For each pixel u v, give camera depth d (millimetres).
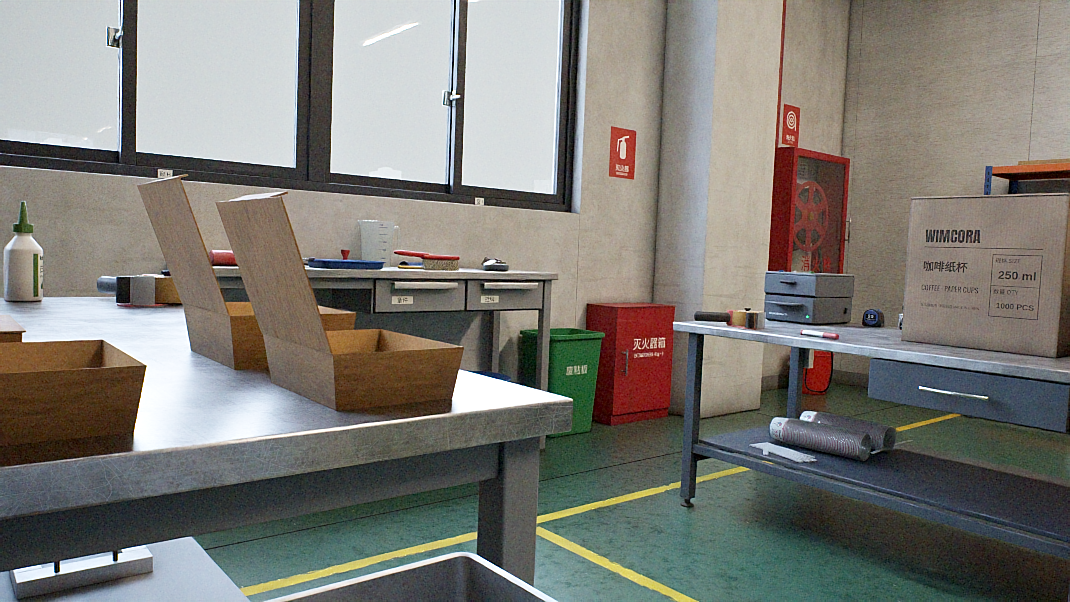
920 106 5195
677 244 4298
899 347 2158
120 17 2732
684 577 2125
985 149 4881
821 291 2821
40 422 466
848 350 2205
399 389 624
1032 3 4660
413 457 612
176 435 498
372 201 3274
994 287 2139
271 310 650
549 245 3921
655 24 4294
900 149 5305
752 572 2176
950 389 1991
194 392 640
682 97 4258
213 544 2221
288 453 517
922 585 2126
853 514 2714
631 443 3625
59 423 473
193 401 604
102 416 487
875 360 2147
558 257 3966
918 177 5212
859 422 2692
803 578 2147
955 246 2218
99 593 1290
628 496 2822
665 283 4369
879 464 2471
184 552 1476
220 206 654
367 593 366
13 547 443
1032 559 2345
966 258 2195
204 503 511
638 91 4247
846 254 5623
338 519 2468
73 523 462
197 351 856
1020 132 4723
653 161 4366
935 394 2020
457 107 3609
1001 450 3759
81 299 1507
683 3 4244
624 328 3976
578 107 4038
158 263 2755
